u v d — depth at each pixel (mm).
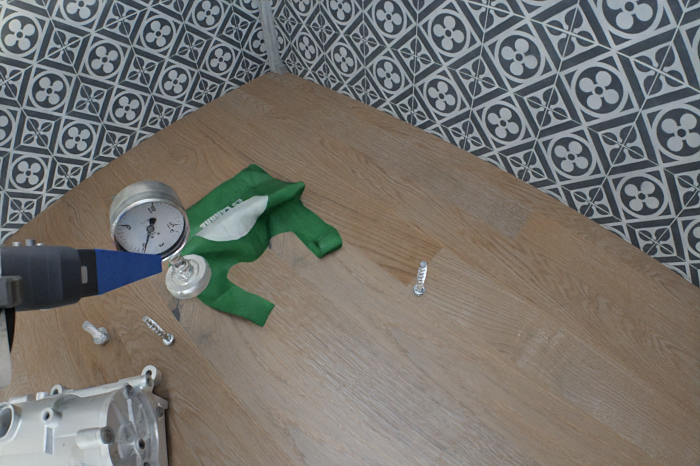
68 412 312
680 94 407
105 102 726
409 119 856
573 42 483
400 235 640
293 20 900
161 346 502
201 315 539
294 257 612
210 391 461
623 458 382
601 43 452
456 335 518
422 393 464
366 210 680
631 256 600
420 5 629
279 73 1063
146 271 275
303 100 950
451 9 592
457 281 578
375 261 605
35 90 570
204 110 946
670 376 447
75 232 658
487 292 563
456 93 713
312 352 504
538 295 556
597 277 573
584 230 642
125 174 777
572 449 400
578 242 624
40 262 144
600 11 422
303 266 600
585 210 659
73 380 452
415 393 464
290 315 542
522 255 608
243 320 536
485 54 609
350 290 570
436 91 746
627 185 560
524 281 574
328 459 409
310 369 487
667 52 387
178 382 467
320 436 428
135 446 332
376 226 654
